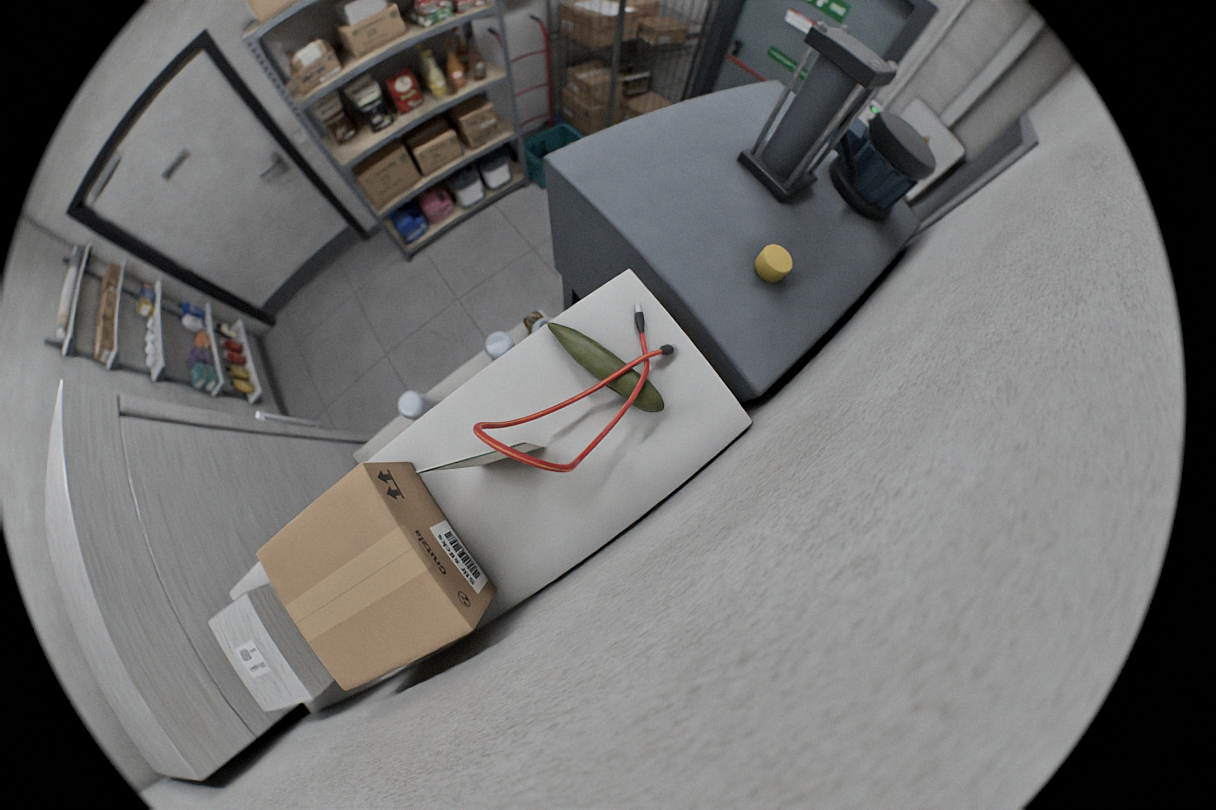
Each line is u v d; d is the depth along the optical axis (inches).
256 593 11.99
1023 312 4.44
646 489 17.20
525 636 12.14
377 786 4.99
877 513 5.40
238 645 10.70
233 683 10.58
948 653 2.00
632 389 16.33
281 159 49.23
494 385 17.70
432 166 67.31
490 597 14.83
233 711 8.86
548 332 18.16
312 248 78.32
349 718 11.38
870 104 39.80
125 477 10.37
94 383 19.09
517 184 89.74
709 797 2.48
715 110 22.26
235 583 16.80
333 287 87.12
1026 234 5.51
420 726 8.26
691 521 12.70
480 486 16.98
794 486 9.19
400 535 12.01
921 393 7.14
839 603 4.35
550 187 23.46
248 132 37.06
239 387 61.12
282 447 33.24
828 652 3.65
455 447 17.20
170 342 43.40
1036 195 5.33
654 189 20.60
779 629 4.88
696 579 8.61
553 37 59.81
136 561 8.56
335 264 88.21
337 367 83.85
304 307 86.06
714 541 9.92
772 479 10.75
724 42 56.47
